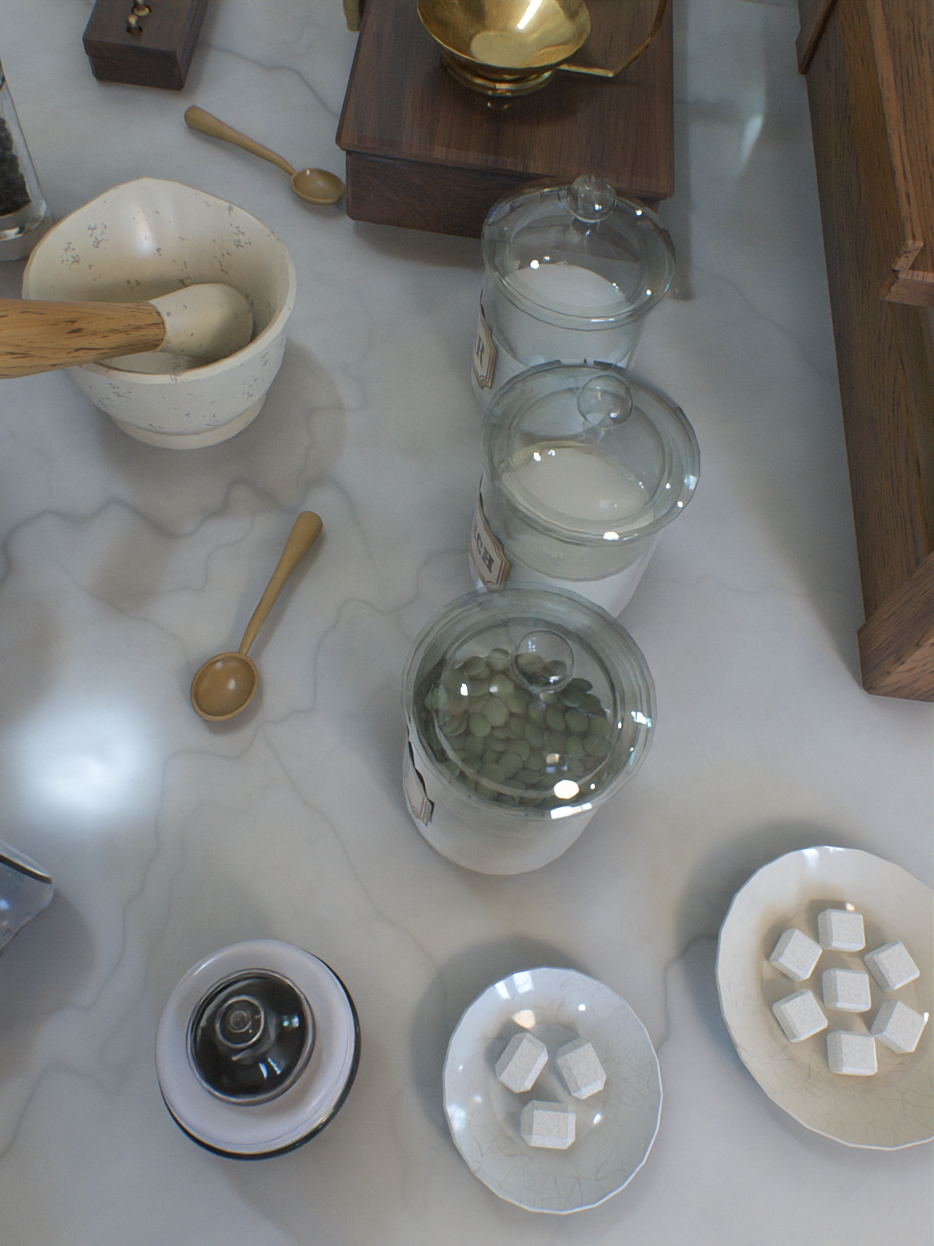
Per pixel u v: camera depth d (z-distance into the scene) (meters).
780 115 0.744
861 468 0.573
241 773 0.468
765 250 0.674
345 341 0.597
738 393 0.612
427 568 0.530
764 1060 0.420
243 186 0.648
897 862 0.483
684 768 0.493
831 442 0.602
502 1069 0.405
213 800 0.461
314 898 0.445
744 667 0.524
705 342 0.629
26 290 0.485
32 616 0.493
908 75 0.387
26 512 0.520
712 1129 0.420
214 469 0.545
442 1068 0.419
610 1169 0.394
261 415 0.565
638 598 0.536
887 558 0.526
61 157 0.642
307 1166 0.397
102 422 0.551
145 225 0.540
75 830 0.448
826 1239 0.405
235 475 0.544
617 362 0.539
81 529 0.519
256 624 0.490
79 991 0.418
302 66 0.710
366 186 0.606
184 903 0.438
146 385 0.470
